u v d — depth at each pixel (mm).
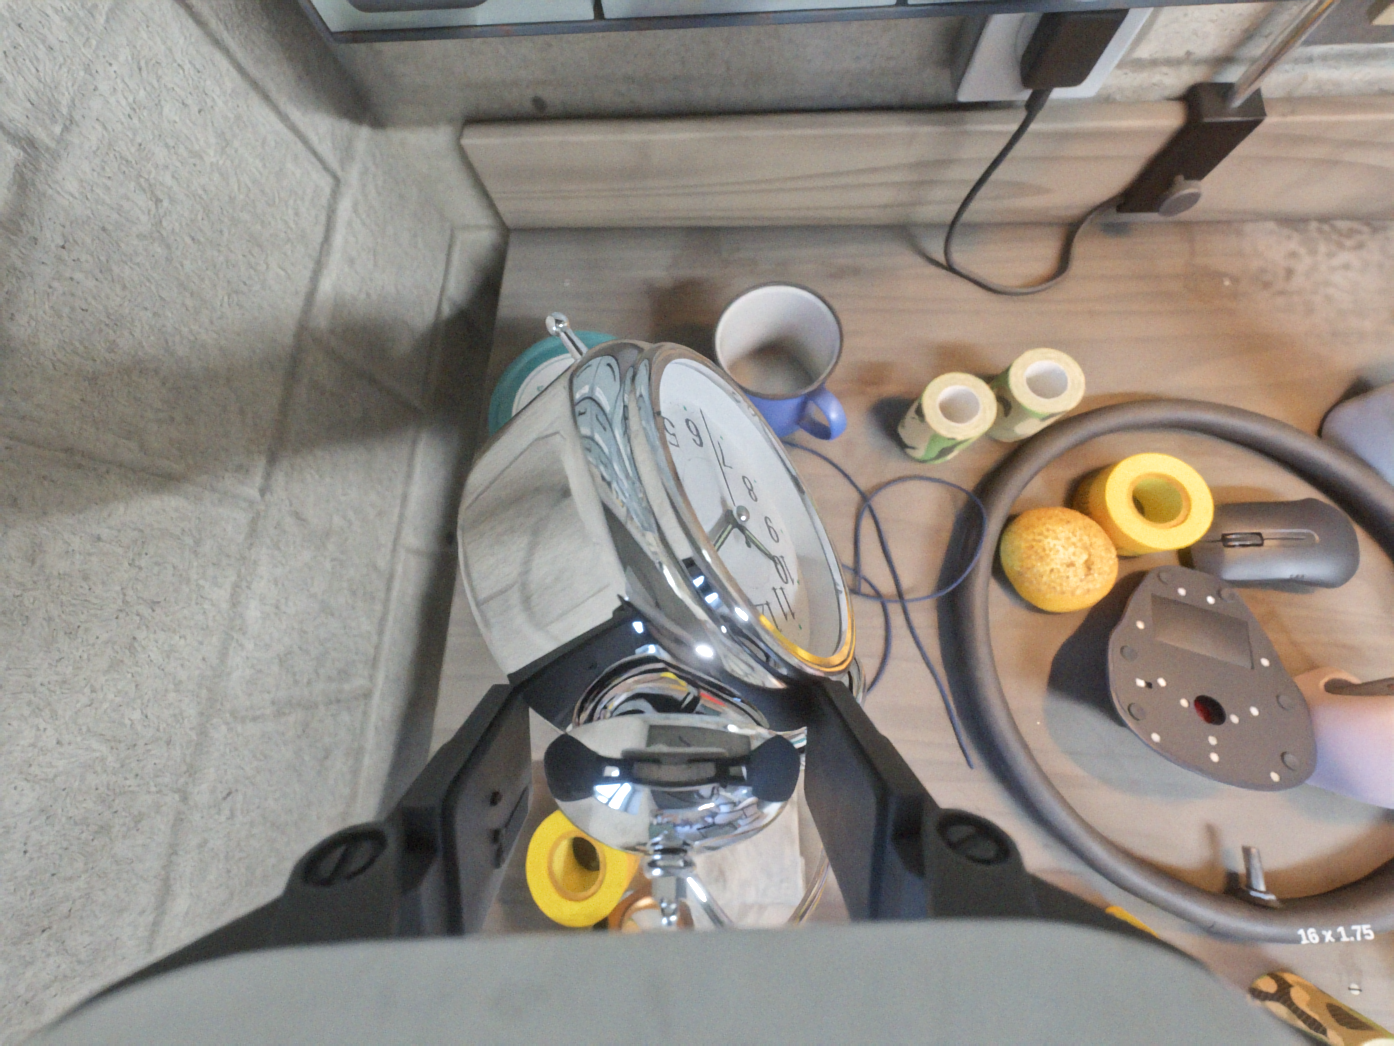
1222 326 385
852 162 369
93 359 220
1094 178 371
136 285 234
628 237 443
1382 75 316
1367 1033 254
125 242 229
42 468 205
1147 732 286
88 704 223
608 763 82
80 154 213
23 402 199
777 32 312
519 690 104
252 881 305
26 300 199
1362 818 312
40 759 208
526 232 452
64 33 206
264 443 301
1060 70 268
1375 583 339
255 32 285
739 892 328
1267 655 306
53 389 208
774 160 371
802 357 396
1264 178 363
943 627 355
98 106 218
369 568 391
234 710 289
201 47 257
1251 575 327
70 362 212
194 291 259
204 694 272
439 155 409
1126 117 332
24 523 201
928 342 400
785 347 397
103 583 227
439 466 477
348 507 368
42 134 201
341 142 348
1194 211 393
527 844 346
